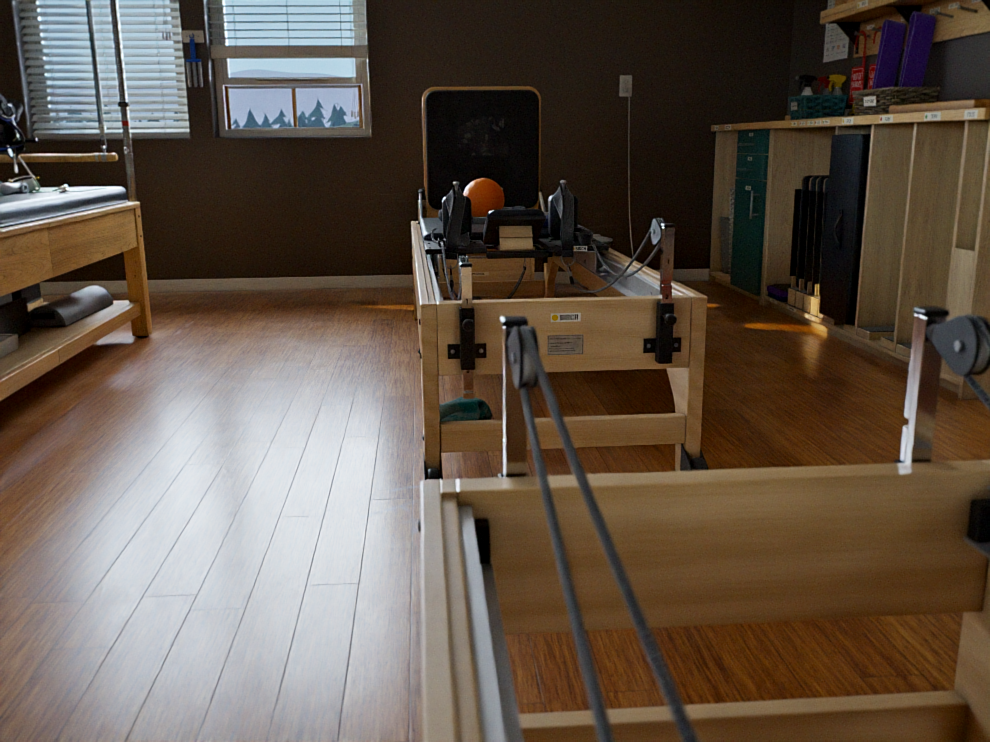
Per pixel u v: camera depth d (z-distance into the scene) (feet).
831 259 12.618
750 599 3.397
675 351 7.234
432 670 2.118
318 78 17.334
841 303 12.357
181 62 16.936
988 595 3.445
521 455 3.346
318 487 7.506
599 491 3.252
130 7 16.624
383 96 17.123
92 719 4.493
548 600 3.337
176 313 15.411
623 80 17.344
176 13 16.761
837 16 14.125
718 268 18.244
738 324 13.976
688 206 18.028
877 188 11.738
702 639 5.154
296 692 4.697
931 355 3.372
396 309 15.561
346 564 6.123
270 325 14.294
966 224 9.815
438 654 2.184
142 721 4.473
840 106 13.929
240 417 9.466
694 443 7.444
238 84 17.321
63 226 10.433
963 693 3.626
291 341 13.111
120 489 7.510
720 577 3.367
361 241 17.720
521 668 4.889
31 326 11.490
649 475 3.340
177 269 17.588
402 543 6.436
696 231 18.156
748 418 9.244
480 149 13.967
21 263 9.310
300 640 5.189
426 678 2.086
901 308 11.061
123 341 13.234
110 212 11.960
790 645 5.083
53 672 4.899
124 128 13.010
